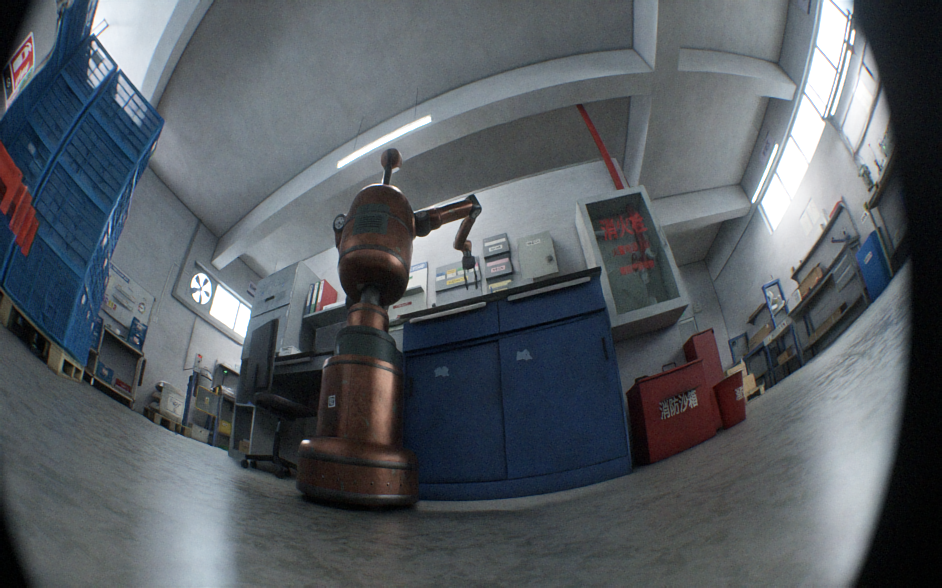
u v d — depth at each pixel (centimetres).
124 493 14.4
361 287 132.9
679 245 480.2
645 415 119.4
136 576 5.7
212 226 426.2
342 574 24.5
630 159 321.5
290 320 255.5
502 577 25.2
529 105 254.9
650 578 13.9
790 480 8.8
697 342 131.3
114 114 68.8
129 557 6.6
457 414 149.0
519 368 143.8
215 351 421.8
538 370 139.4
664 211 377.6
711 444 72.1
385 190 143.7
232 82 240.8
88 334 86.4
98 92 52.0
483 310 162.5
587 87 229.6
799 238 162.9
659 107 224.4
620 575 17.1
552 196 239.0
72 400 27.3
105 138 65.2
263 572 18.5
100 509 7.6
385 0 210.8
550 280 150.2
